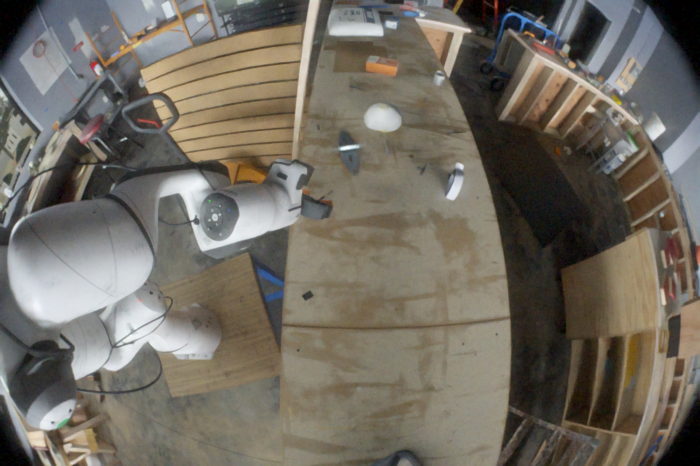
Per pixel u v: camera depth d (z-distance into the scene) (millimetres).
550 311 1386
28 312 53
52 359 65
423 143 723
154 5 1613
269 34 827
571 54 2706
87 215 123
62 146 1239
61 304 86
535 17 2077
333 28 975
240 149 1420
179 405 1178
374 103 792
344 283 573
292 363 506
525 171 1813
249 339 635
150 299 331
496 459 375
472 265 582
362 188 663
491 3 2892
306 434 440
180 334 459
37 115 812
